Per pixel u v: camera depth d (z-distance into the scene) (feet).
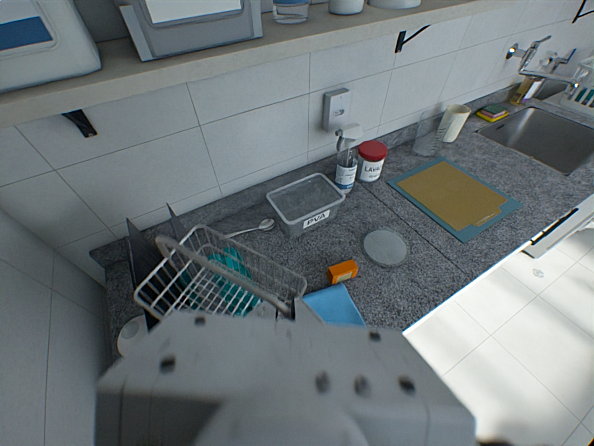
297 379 0.323
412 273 2.270
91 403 1.746
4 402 1.187
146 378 0.299
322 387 0.310
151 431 0.288
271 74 2.080
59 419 1.446
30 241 1.876
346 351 0.397
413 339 4.552
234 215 2.817
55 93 0.992
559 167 4.121
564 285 5.084
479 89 3.789
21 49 0.946
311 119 2.593
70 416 1.529
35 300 1.672
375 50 2.425
